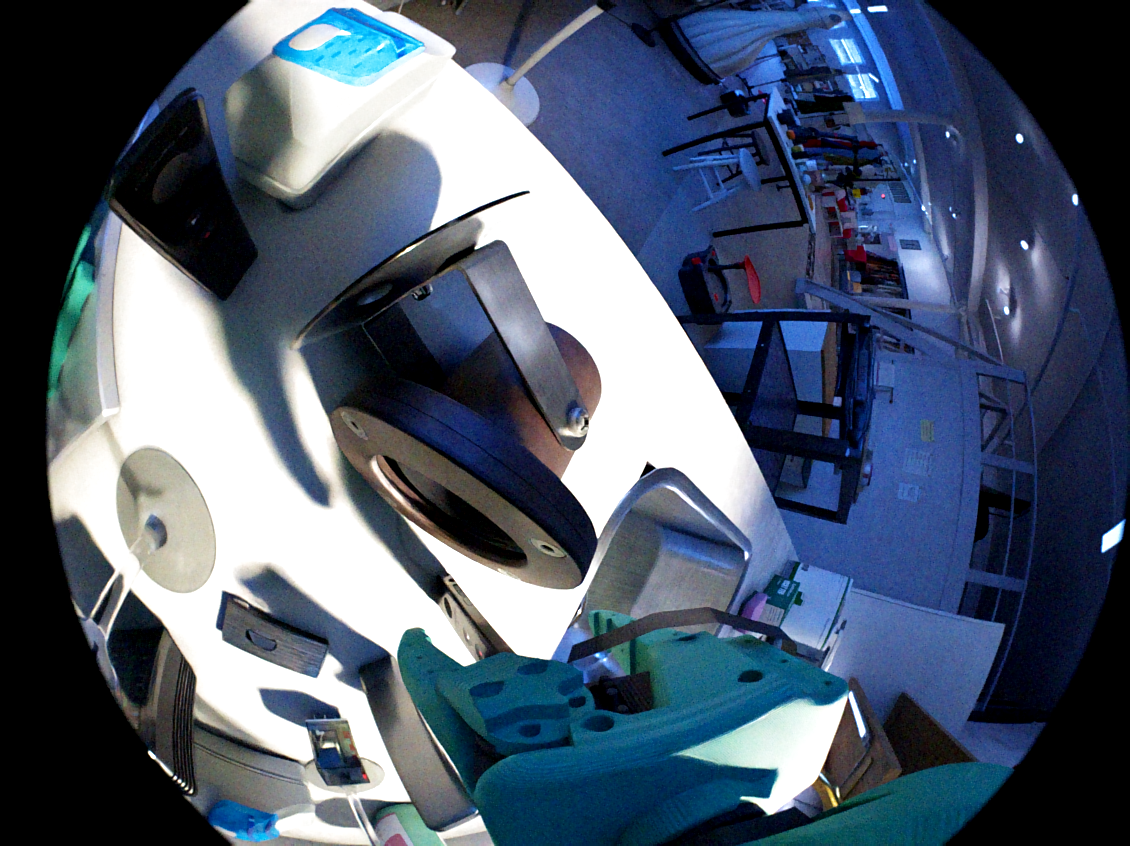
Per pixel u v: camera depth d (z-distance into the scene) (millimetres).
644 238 1532
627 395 229
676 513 403
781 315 1095
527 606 195
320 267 95
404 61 52
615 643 62
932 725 294
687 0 1528
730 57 1365
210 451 71
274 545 93
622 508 242
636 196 1450
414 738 87
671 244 1691
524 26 764
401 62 51
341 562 116
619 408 225
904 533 1754
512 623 188
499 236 147
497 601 179
